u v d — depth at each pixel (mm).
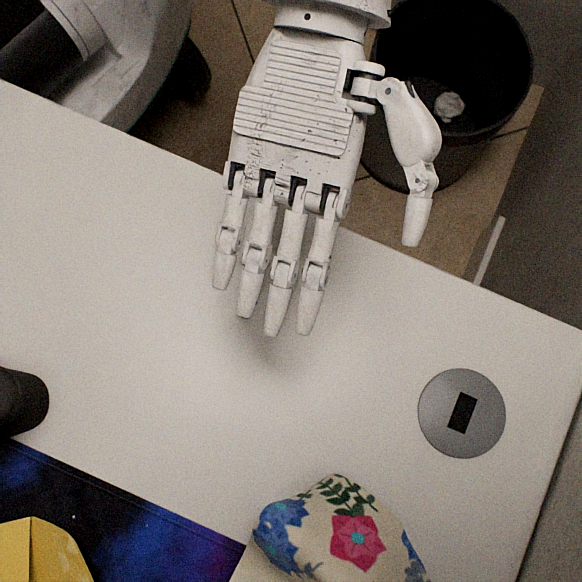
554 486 635
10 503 614
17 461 621
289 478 627
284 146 442
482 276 1300
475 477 633
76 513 614
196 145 1453
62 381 636
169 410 634
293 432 635
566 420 646
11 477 618
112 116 1135
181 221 667
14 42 988
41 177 670
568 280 834
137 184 673
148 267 658
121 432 629
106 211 667
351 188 447
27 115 681
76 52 1047
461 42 1337
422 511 626
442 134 1154
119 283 654
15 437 625
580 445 620
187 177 676
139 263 658
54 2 999
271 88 437
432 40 1355
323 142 432
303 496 603
